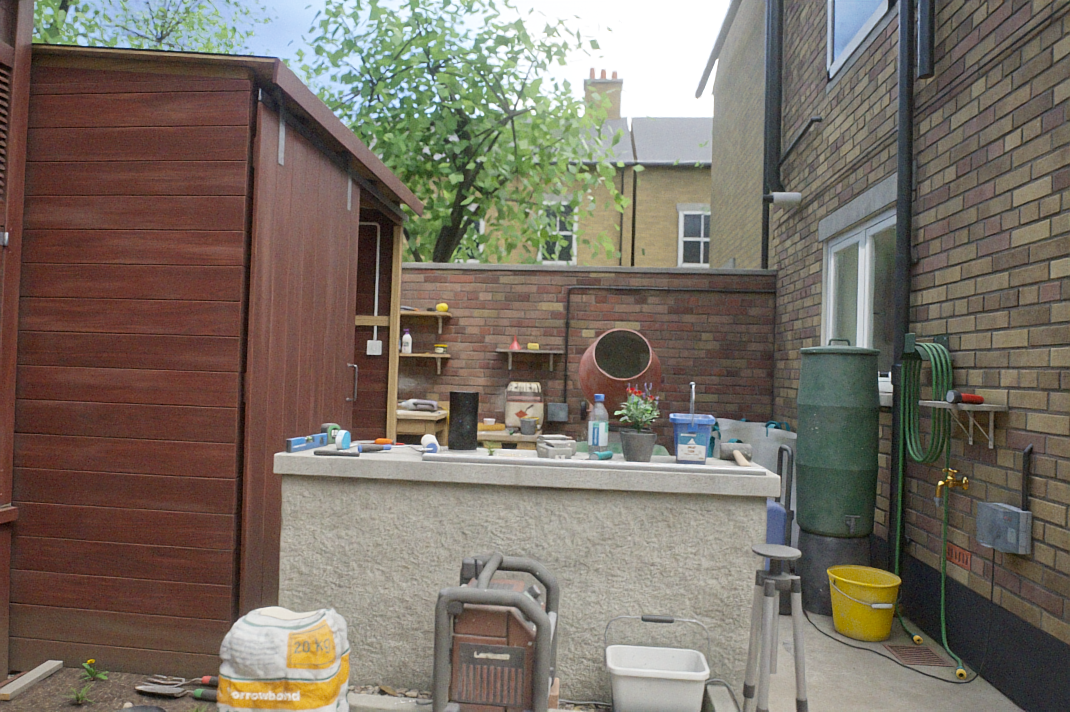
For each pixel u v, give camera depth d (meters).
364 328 4.219
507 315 5.919
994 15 2.635
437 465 2.000
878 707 2.323
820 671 2.606
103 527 2.304
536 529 1.993
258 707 1.518
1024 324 2.416
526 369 5.897
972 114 2.784
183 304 2.289
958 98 2.898
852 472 3.197
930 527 3.036
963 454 2.790
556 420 5.756
